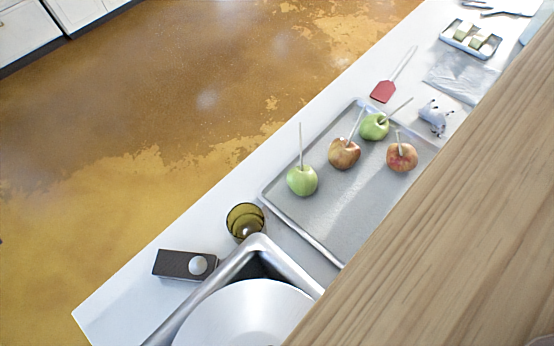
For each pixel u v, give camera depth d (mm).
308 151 760
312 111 823
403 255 181
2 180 1797
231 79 2130
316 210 684
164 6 2552
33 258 1570
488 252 180
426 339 160
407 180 713
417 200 197
